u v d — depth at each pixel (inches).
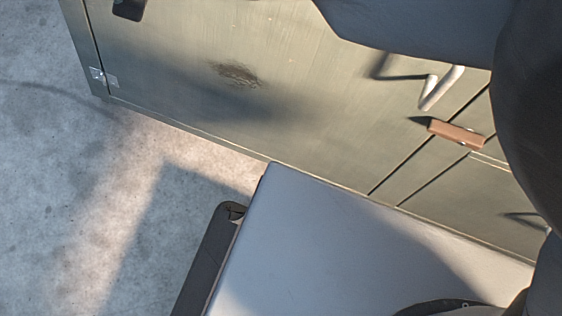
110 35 44.04
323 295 24.30
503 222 45.94
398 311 23.95
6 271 58.32
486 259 24.16
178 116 53.40
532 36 3.58
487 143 36.49
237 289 24.55
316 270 24.50
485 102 32.68
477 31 4.96
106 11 40.90
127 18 18.54
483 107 33.18
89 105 60.95
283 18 33.24
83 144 60.22
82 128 60.54
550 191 4.47
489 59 5.13
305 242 24.73
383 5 5.50
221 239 48.59
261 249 24.79
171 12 37.53
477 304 23.80
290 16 32.80
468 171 40.74
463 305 23.81
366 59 33.59
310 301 24.28
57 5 63.24
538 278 7.10
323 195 25.05
